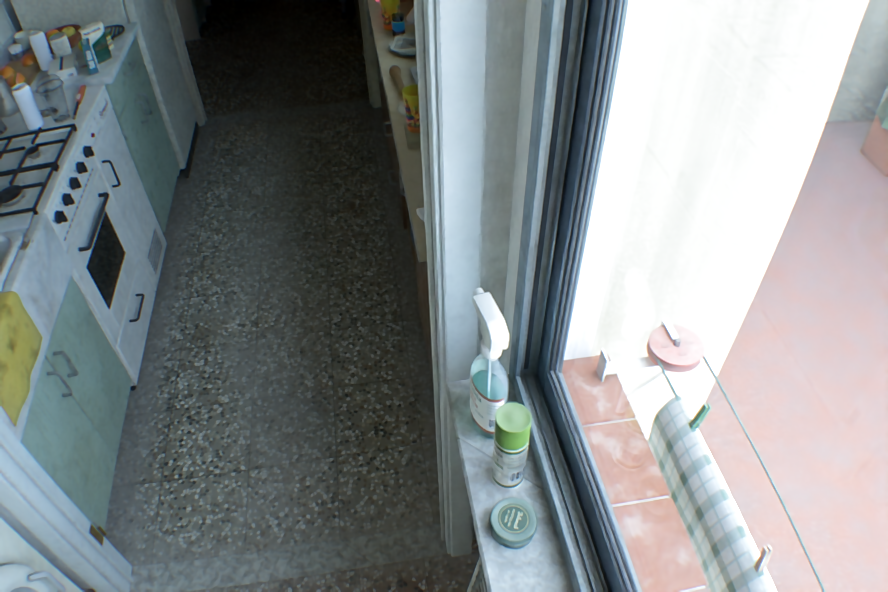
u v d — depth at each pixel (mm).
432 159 950
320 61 4336
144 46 2859
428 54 837
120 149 2489
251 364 2501
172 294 2789
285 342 2576
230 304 2736
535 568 925
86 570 1689
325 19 4843
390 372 2452
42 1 2604
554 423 1066
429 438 2242
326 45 4513
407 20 2590
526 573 920
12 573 1343
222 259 2942
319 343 2567
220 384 2437
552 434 1051
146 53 2884
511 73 862
